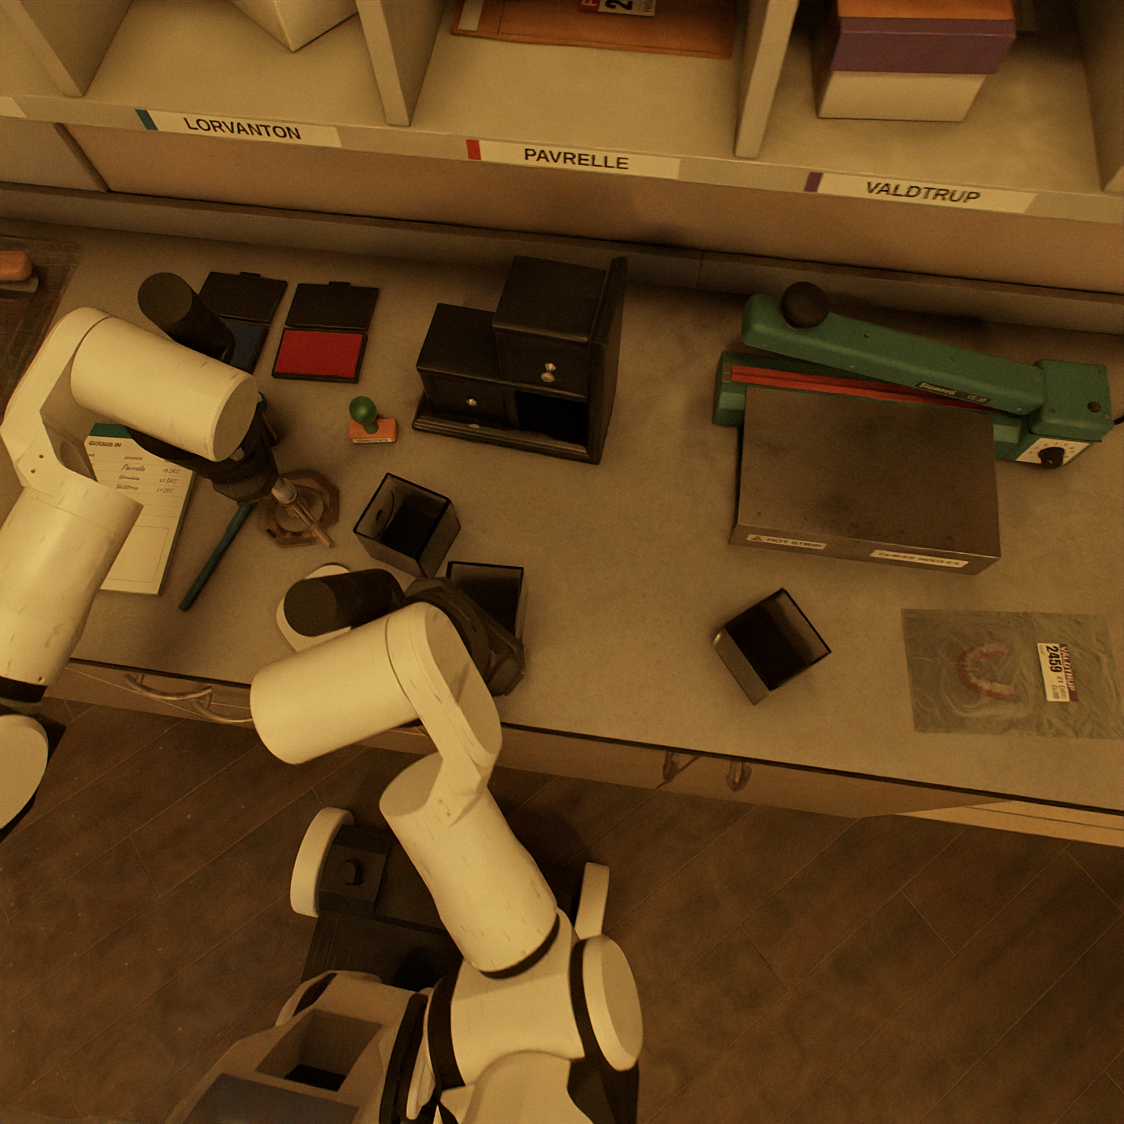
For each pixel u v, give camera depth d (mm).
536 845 1617
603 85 550
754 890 1578
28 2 499
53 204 1041
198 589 873
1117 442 926
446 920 500
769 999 1507
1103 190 505
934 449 860
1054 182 511
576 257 994
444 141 542
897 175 515
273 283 1027
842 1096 1448
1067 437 848
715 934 1550
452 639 481
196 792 1667
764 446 865
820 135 529
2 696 458
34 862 1622
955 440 864
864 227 906
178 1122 656
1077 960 1522
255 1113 717
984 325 990
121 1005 1523
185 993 1529
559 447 916
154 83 559
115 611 872
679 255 969
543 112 541
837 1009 1499
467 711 458
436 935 1406
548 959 506
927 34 472
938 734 807
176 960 1550
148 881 1604
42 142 958
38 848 1631
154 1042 1500
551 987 487
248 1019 1511
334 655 455
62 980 1541
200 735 1711
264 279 1031
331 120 543
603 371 748
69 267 1045
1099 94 524
